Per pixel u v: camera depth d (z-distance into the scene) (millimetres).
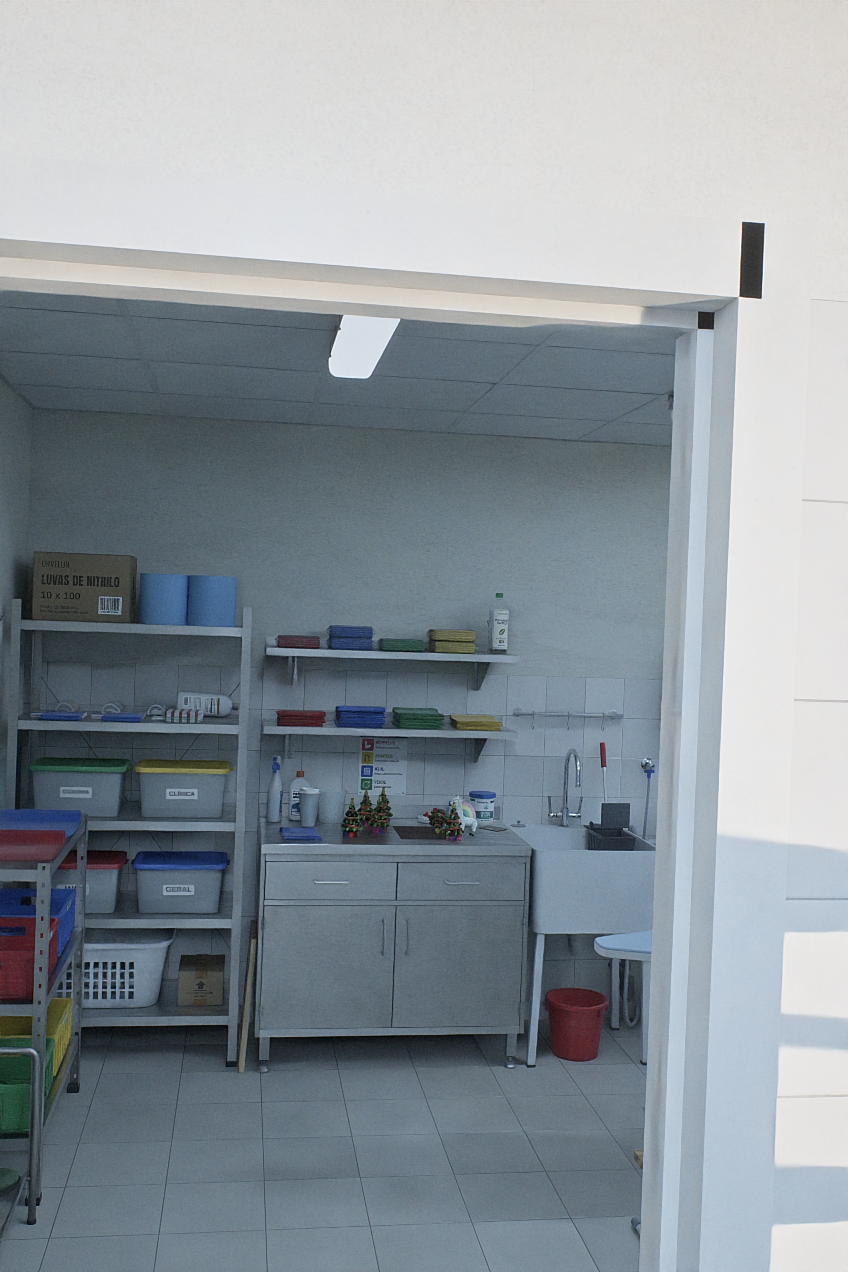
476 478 5294
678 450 1169
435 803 5298
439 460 5268
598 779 5405
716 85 1055
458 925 4708
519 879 4741
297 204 998
